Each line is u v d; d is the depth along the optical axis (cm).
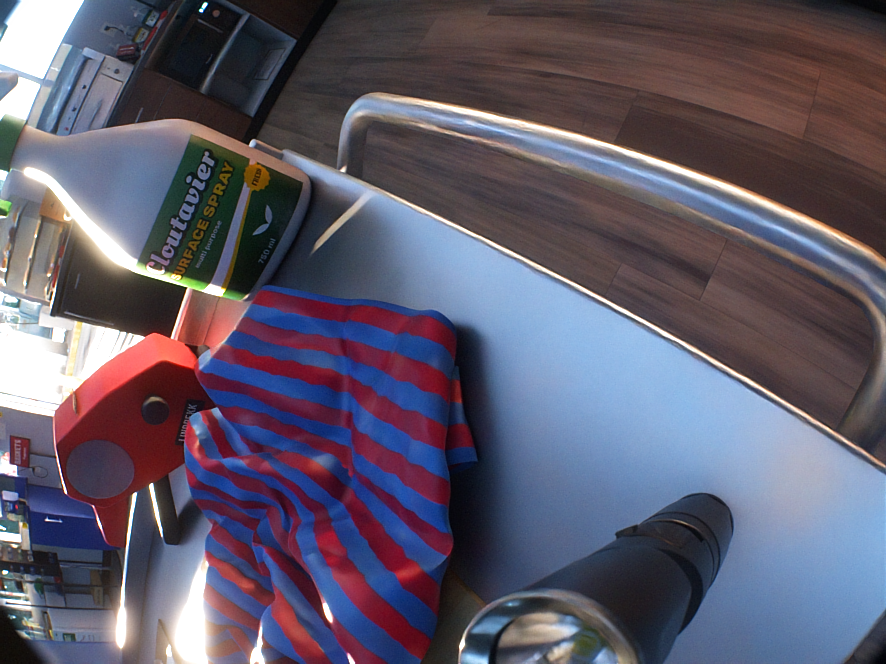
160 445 30.8
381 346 21.9
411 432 18.0
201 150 24.3
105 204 22.2
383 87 183.4
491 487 18.7
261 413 25.5
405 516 18.0
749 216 15.3
